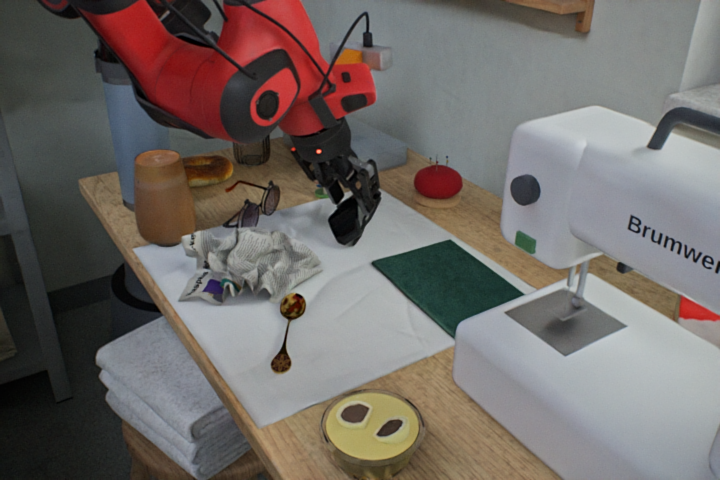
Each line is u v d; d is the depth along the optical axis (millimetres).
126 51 735
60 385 1740
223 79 717
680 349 636
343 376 725
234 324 802
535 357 624
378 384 717
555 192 570
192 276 890
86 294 2117
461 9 1136
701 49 836
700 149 541
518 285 880
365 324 804
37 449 1623
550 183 572
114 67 927
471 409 686
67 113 1871
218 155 1187
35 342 1748
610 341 645
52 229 1981
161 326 1101
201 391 970
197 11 932
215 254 888
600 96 947
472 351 658
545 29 998
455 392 707
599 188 536
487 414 680
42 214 1948
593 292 717
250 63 726
